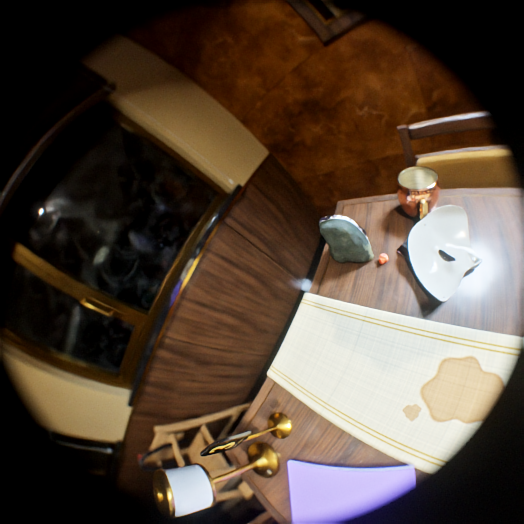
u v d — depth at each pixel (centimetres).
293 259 107.2
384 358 18.2
